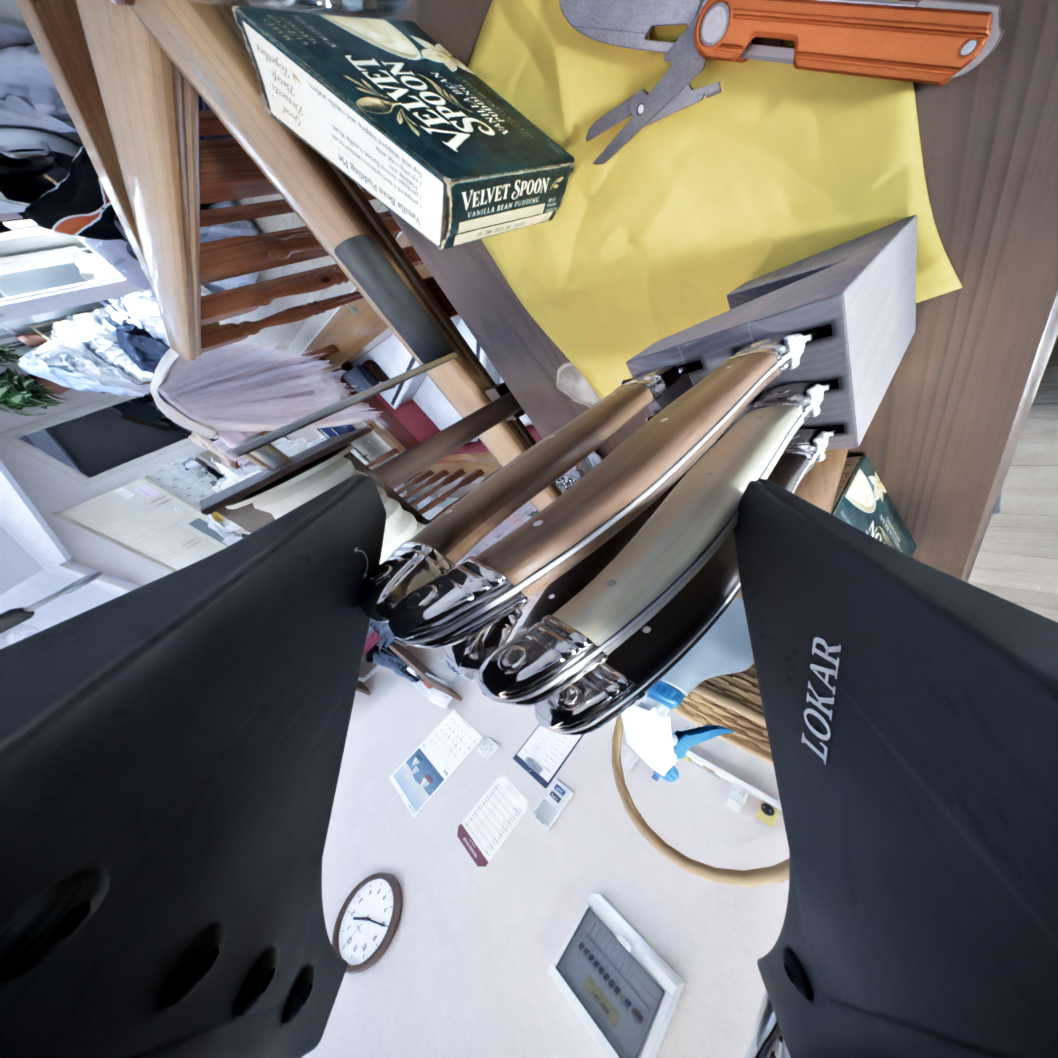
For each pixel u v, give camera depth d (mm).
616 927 1060
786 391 101
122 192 575
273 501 204
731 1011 918
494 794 1573
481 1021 1059
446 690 1988
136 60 282
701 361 117
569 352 284
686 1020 931
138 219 490
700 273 195
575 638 54
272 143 278
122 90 314
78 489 4571
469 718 1949
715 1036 897
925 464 214
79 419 6234
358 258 225
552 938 1145
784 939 61
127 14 254
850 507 205
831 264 126
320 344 2126
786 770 58
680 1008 950
